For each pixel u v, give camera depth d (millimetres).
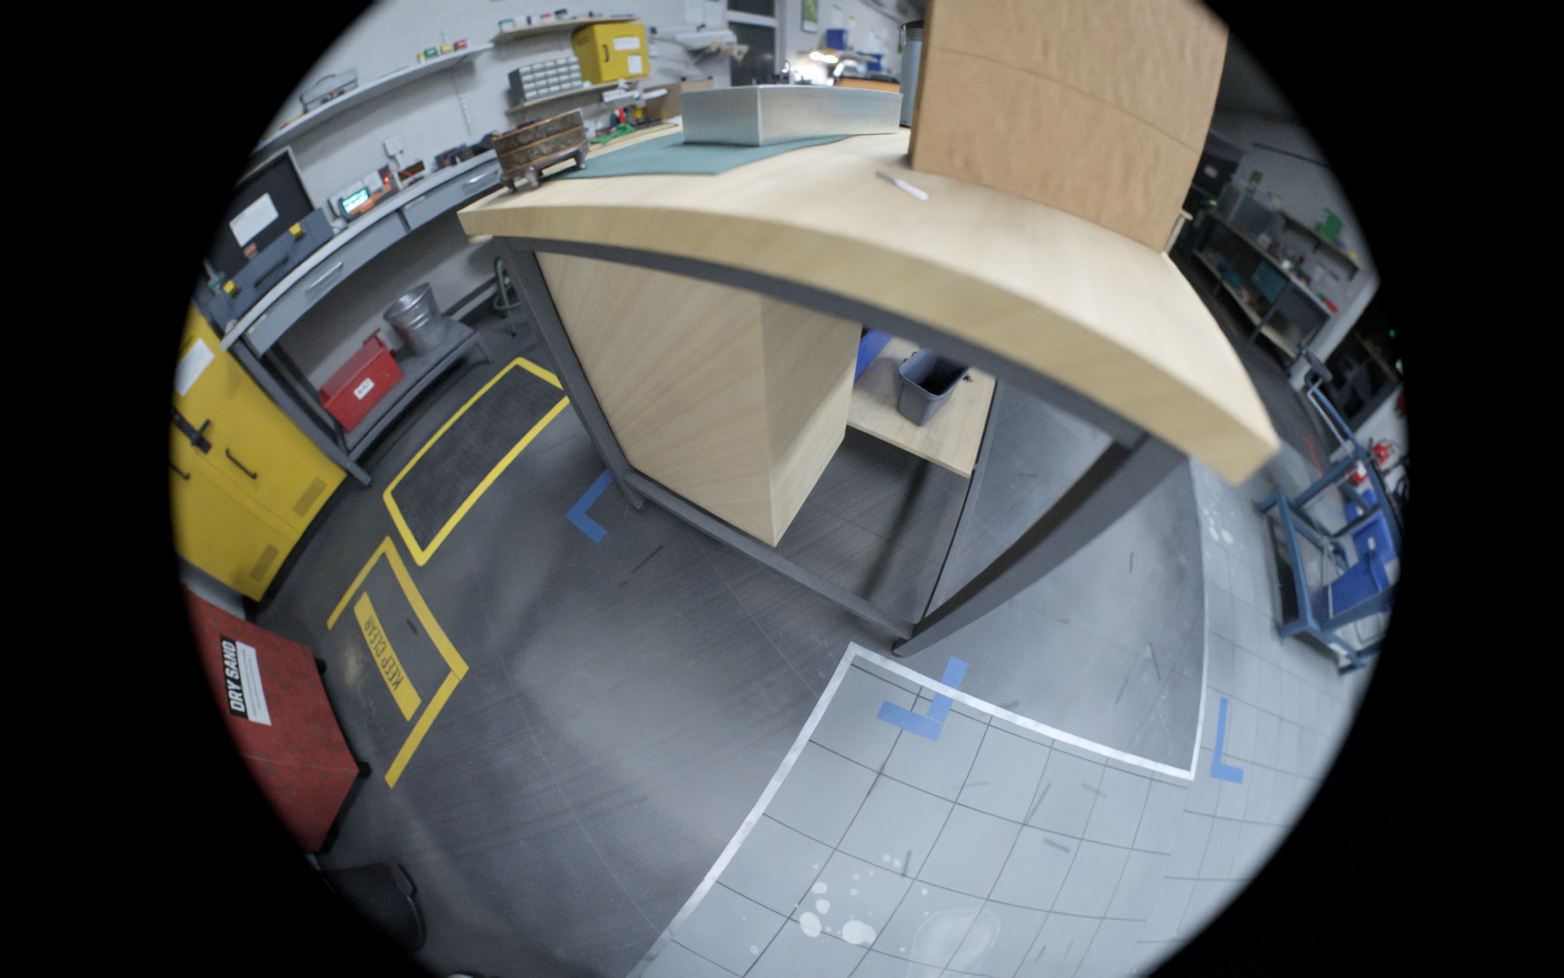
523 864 478
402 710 638
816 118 388
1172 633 780
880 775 673
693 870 536
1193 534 971
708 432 592
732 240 231
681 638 861
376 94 594
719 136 383
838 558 987
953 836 570
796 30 2506
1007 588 400
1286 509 820
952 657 826
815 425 701
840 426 891
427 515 1018
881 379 1084
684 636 864
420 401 1376
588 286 467
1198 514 1018
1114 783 571
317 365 975
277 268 460
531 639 826
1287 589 764
